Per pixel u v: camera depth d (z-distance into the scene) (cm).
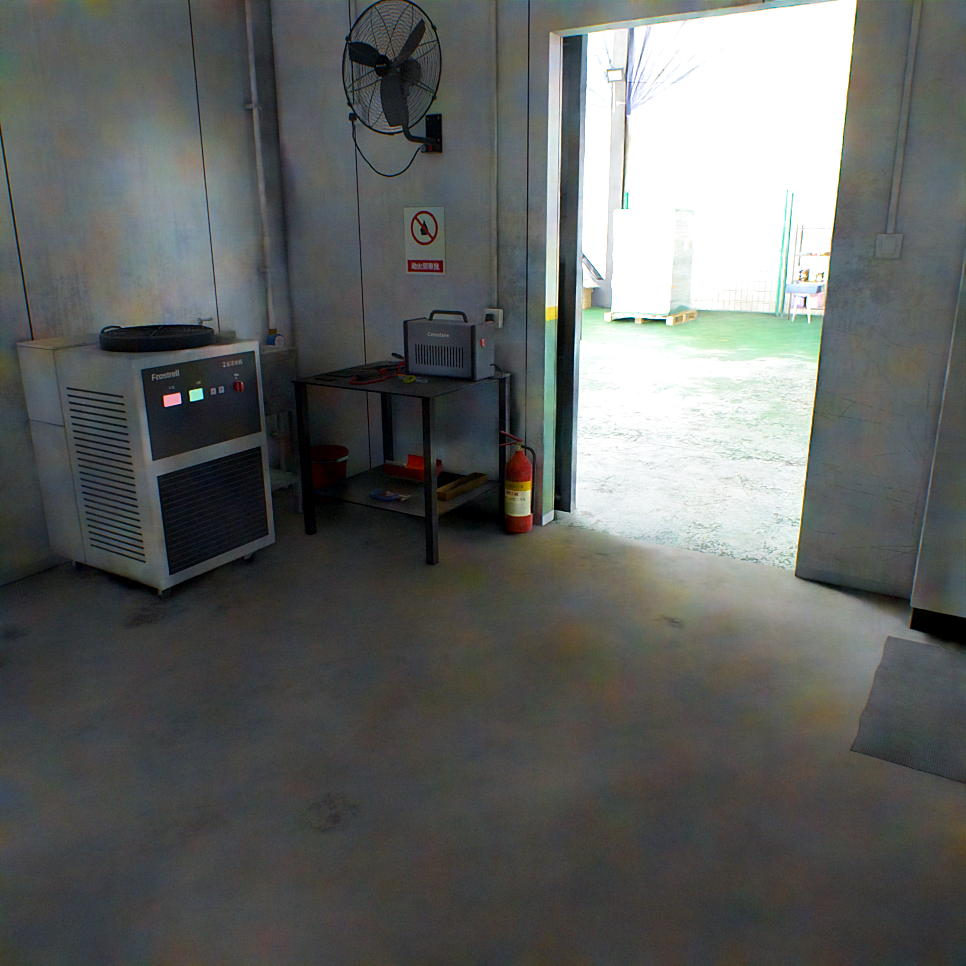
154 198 378.2
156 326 337.8
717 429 599.9
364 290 430.9
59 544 348.7
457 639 297.0
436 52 374.5
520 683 268.0
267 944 169.9
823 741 236.0
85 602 328.1
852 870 188.2
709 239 1412.8
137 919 176.1
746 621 308.5
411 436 438.9
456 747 235.1
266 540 359.7
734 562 362.8
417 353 382.0
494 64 359.5
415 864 191.6
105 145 353.9
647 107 1407.8
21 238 329.8
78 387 312.2
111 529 324.5
